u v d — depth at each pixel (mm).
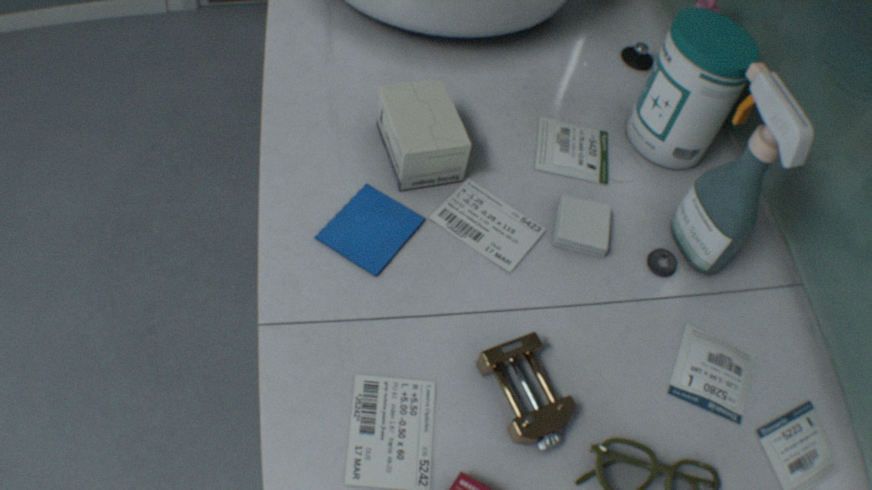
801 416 596
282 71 784
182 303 1589
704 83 652
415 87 705
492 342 615
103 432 1378
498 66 832
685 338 638
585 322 637
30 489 1267
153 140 1867
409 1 749
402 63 814
